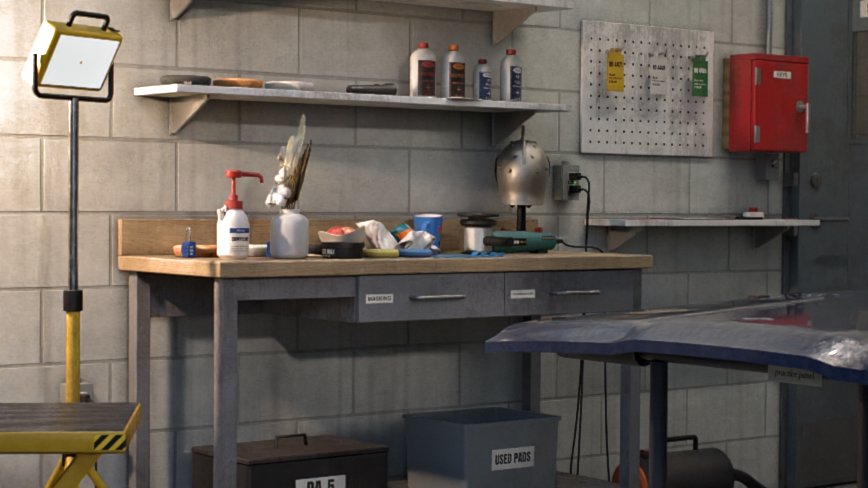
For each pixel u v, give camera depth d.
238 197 5.091
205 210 5.026
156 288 4.863
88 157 4.802
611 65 5.883
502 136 5.611
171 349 4.972
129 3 4.864
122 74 4.857
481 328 5.647
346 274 4.649
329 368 5.297
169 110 4.939
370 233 5.124
